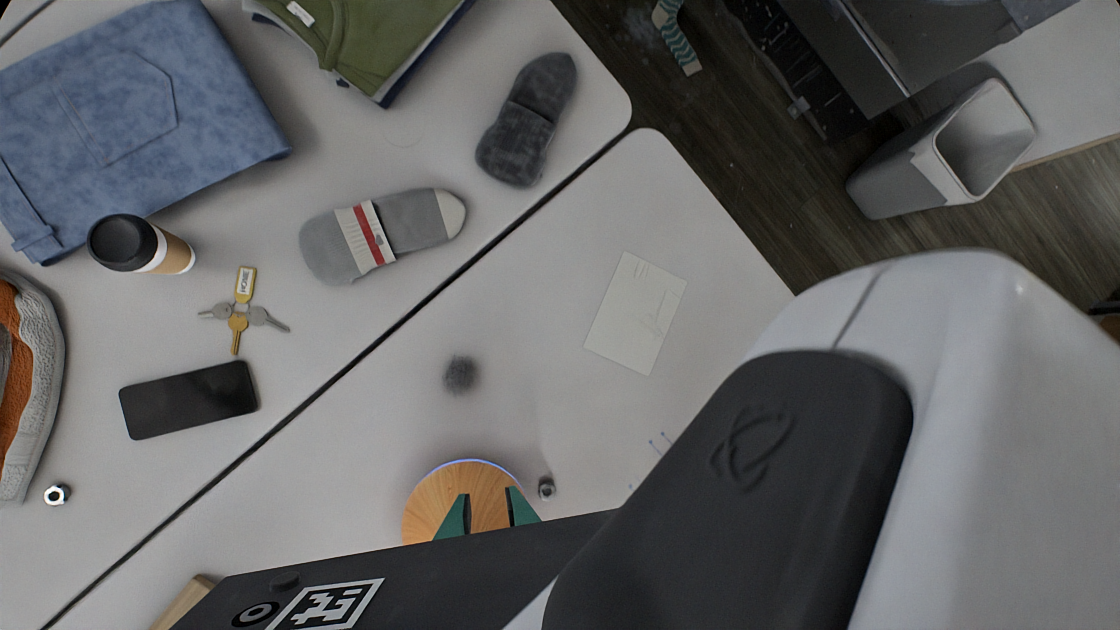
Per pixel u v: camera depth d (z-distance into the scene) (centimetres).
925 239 183.3
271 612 9.4
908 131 166.5
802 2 142.5
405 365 66.0
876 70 139.8
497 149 66.4
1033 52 137.1
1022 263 191.6
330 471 63.9
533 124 67.5
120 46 58.6
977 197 140.6
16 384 57.0
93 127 57.4
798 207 173.6
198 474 61.0
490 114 69.1
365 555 11.7
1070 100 138.0
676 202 74.0
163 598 59.9
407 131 66.9
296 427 63.3
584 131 71.6
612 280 71.6
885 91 142.0
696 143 166.9
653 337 72.5
